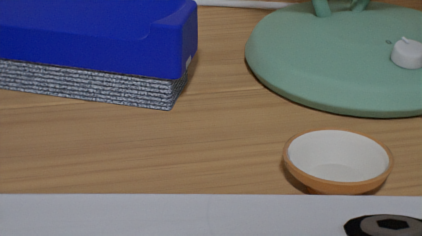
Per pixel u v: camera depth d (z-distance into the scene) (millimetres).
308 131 483
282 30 593
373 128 530
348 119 539
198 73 591
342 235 57
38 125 521
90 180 470
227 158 494
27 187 462
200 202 65
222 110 545
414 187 473
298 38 578
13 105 544
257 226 59
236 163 489
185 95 562
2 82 559
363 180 468
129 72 531
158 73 527
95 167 481
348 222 59
